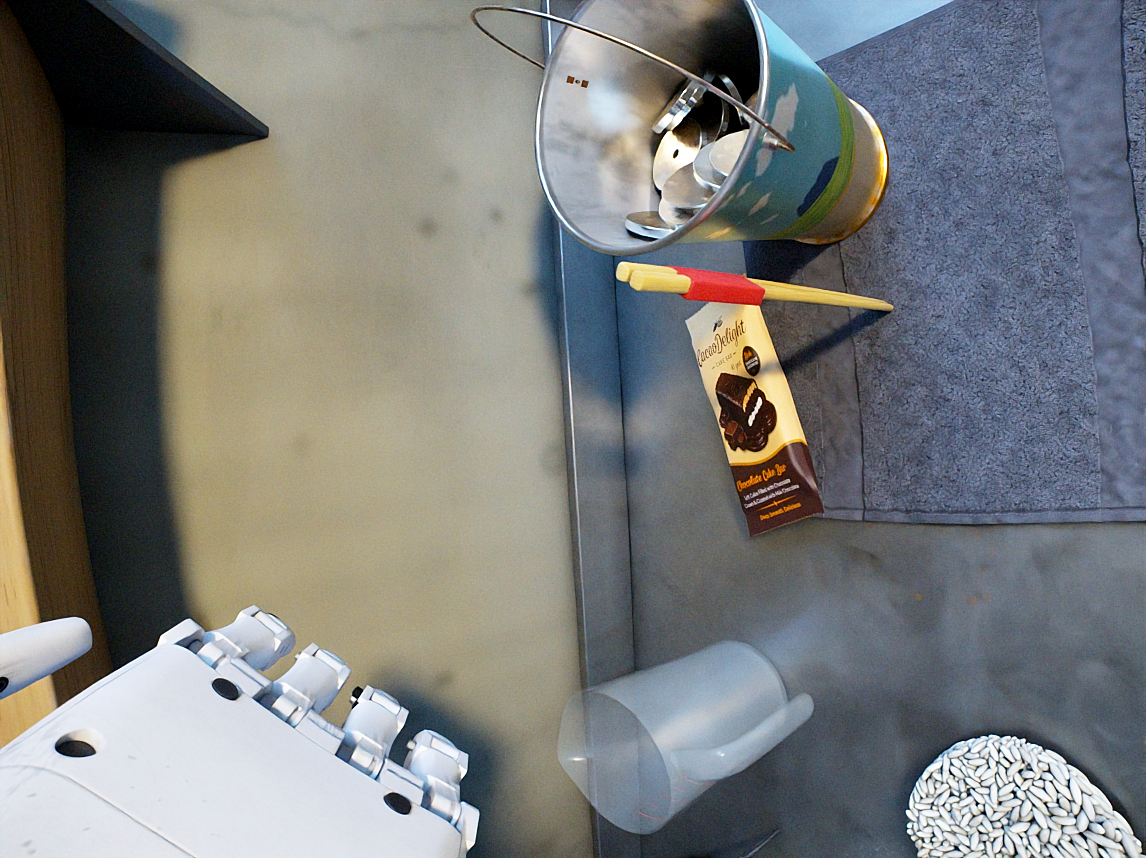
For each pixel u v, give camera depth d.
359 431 0.452
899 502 0.387
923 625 0.379
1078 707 0.292
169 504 0.363
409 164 0.467
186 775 0.076
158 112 0.313
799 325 0.436
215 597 0.382
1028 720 0.316
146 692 0.086
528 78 0.534
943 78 0.320
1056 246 0.287
